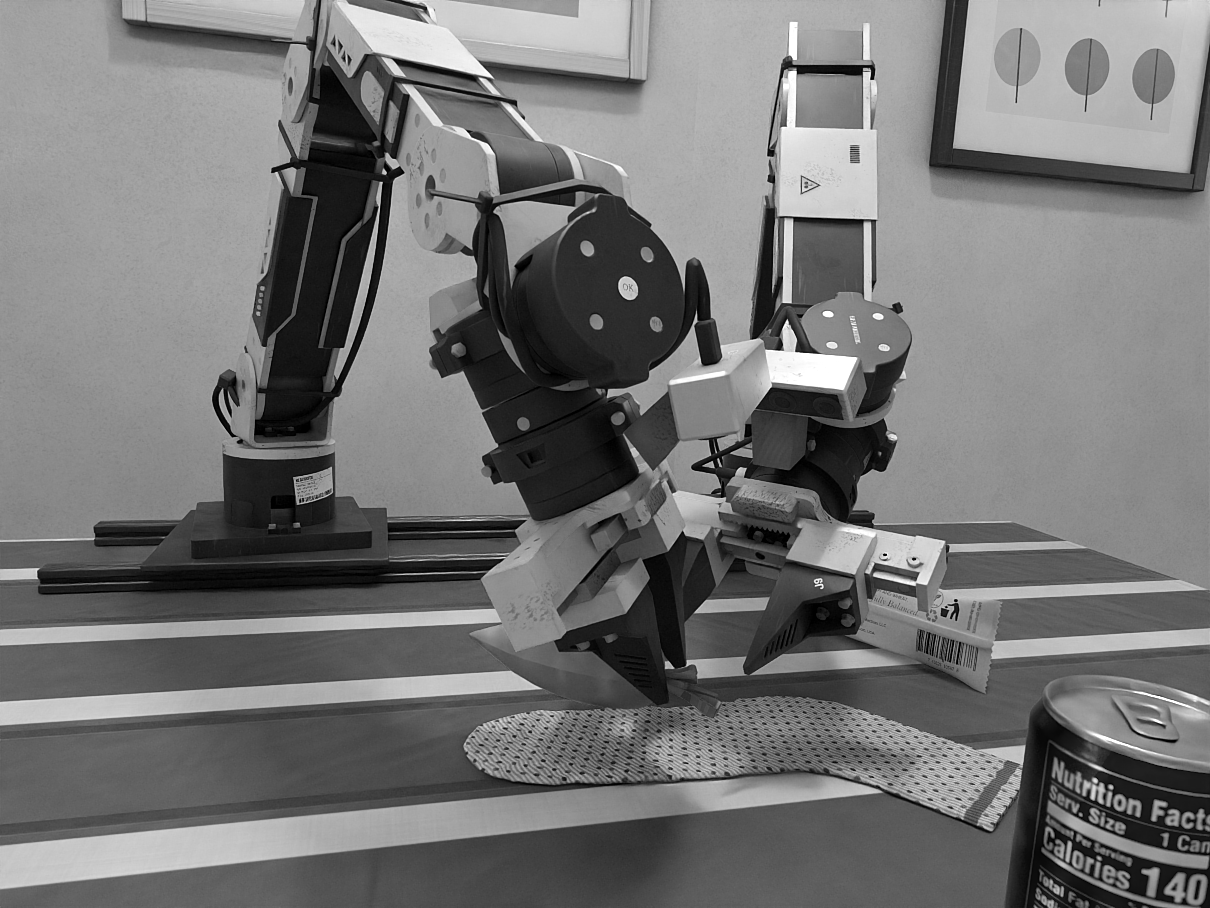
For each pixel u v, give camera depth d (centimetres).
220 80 92.4
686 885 36.0
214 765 43.5
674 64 103.9
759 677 57.4
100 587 67.3
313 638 60.4
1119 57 117.1
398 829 38.9
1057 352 124.1
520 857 37.4
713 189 107.6
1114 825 25.2
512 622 33.0
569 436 37.3
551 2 98.1
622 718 49.5
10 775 41.8
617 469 38.8
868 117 62.7
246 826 38.6
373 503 104.0
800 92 63.9
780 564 47.9
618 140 103.8
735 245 109.6
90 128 90.2
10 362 92.1
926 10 110.5
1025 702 55.5
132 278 93.6
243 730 47.2
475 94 44.2
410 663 57.0
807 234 60.5
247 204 95.1
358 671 55.4
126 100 90.6
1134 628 70.6
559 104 101.4
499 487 107.4
